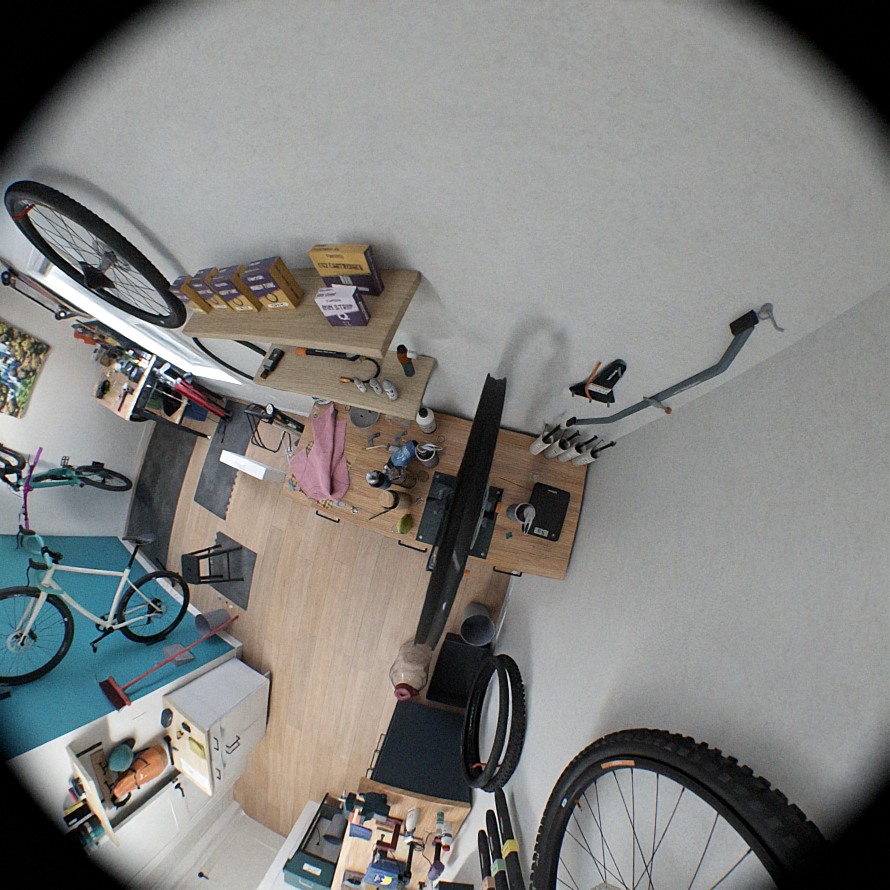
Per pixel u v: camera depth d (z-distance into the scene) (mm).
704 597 331
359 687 1577
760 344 267
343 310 345
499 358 637
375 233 343
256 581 1786
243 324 405
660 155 129
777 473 248
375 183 251
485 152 193
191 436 2126
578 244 282
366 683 1588
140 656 835
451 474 1049
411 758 937
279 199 271
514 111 139
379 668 1624
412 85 122
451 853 498
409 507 1020
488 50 81
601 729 398
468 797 716
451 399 987
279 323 397
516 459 1056
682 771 141
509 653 1257
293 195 266
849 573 99
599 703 459
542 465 1048
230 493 1969
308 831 749
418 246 360
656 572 492
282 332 391
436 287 450
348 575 1808
